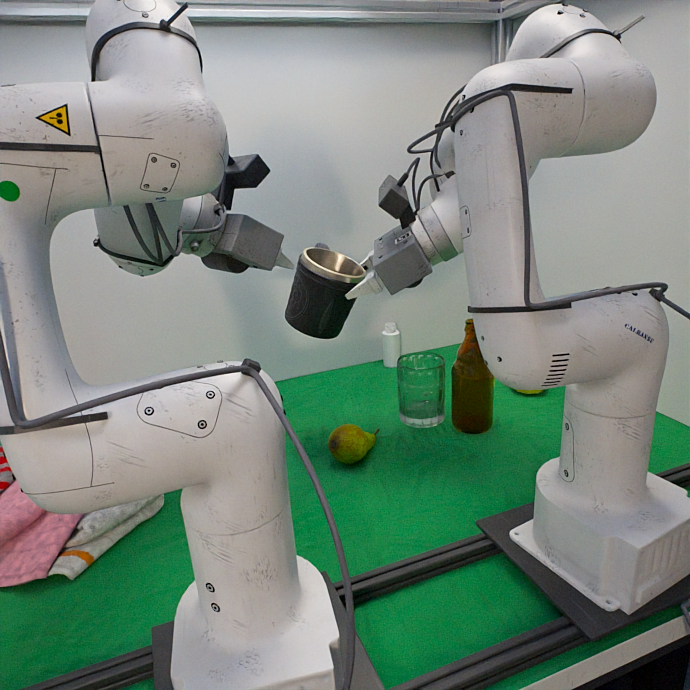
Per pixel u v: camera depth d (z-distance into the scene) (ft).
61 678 1.589
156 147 1.155
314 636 1.349
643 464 1.687
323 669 1.263
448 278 3.950
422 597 1.866
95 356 3.236
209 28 2.948
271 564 1.303
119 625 1.840
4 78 2.696
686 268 2.653
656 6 2.558
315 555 2.094
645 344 1.533
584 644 1.654
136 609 1.901
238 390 1.188
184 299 3.323
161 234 1.626
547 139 1.453
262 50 3.072
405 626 1.759
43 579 2.070
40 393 1.043
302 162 3.334
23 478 1.056
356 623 1.783
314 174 3.382
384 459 2.698
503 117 1.384
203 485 1.279
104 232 1.716
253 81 3.103
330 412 3.216
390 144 3.499
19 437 1.031
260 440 1.199
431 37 3.391
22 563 2.053
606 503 1.715
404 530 2.195
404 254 2.236
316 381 3.658
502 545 1.954
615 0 2.752
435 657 1.647
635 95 1.469
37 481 1.048
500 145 1.391
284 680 1.244
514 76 1.397
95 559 2.126
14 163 1.055
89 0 2.646
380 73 3.344
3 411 1.033
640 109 1.488
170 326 3.341
